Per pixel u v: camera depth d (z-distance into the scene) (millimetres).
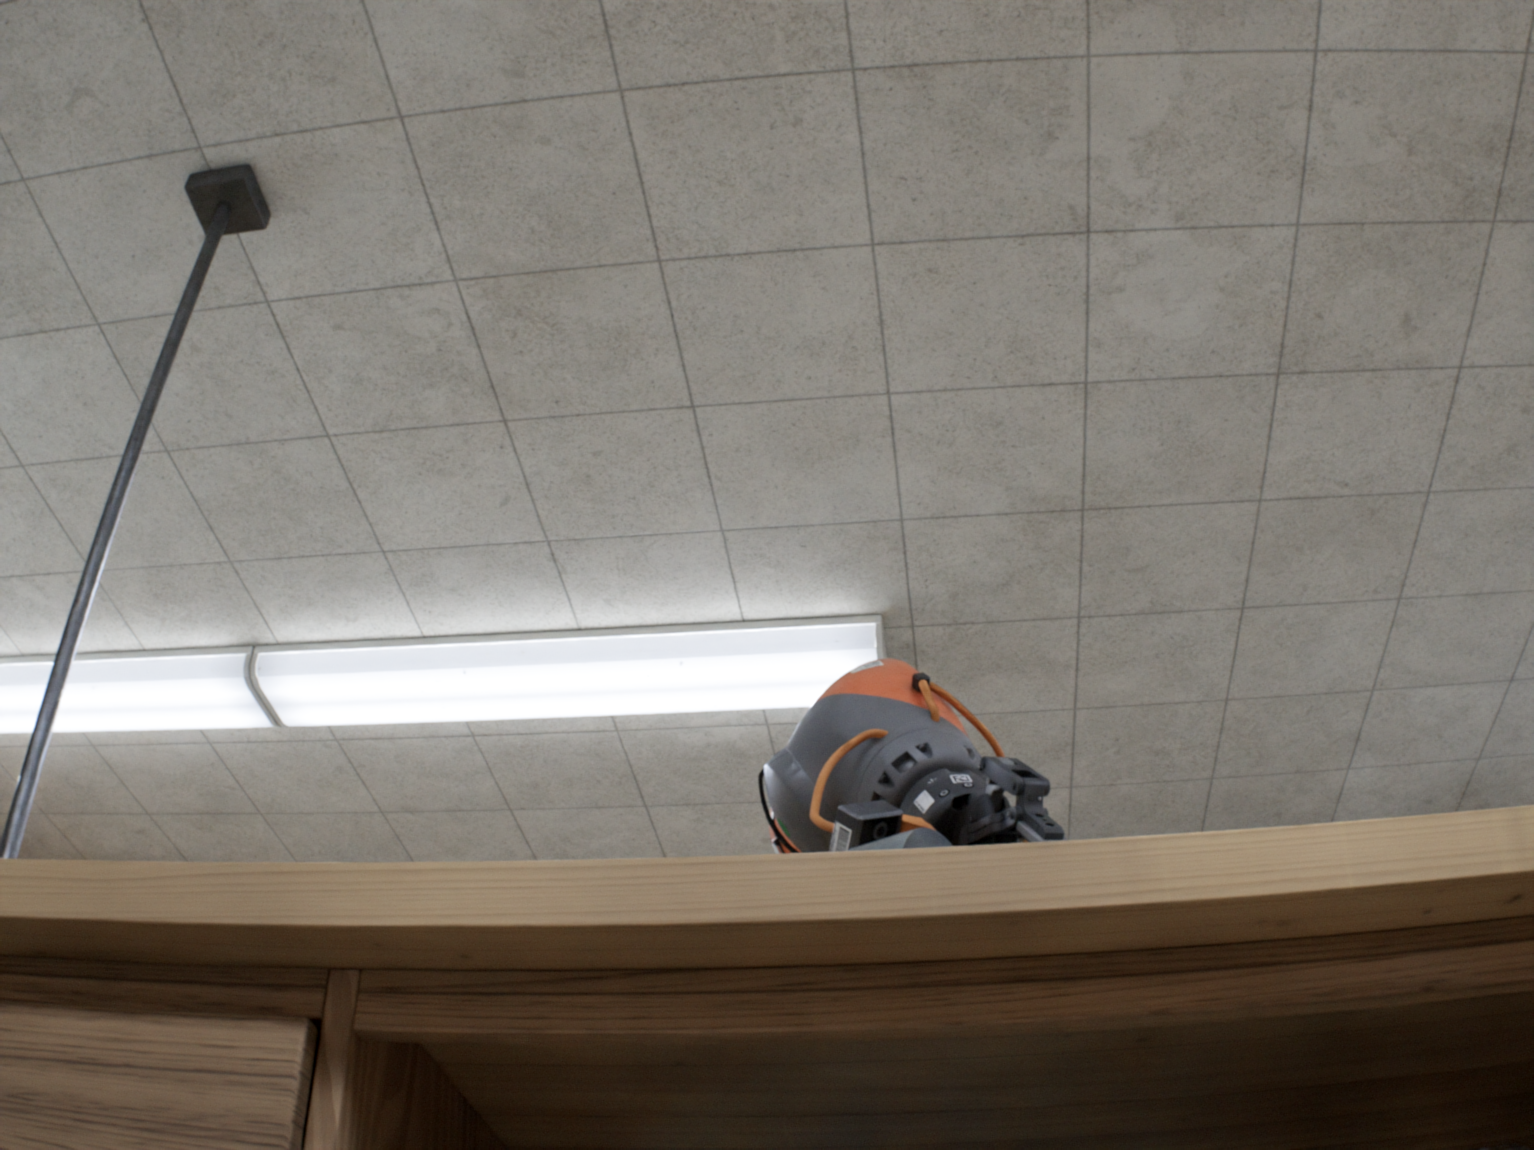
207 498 2774
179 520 2824
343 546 2873
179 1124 773
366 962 835
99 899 826
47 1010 821
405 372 2524
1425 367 2446
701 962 817
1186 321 2397
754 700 3094
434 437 2642
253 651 3127
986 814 1100
